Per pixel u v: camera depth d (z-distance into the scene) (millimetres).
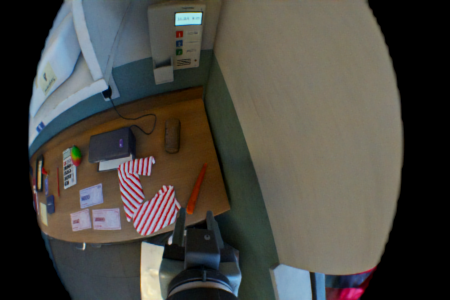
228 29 331
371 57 51
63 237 243
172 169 506
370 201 71
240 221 473
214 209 488
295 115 188
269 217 293
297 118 185
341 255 104
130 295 803
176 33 333
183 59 420
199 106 632
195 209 474
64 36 67
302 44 144
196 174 520
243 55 294
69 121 369
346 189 111
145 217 420
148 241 428
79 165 398
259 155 305
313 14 109
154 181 475
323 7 90
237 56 319
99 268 787
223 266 111
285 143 220
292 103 190
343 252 101
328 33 100
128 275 888
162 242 593
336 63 103
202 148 562
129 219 396
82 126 426
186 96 601
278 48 190
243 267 508
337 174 125
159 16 275
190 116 603
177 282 82
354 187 98
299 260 195
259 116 282
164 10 268
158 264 377
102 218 368
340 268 99
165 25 303
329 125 132
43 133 250
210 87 567
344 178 114
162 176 488
